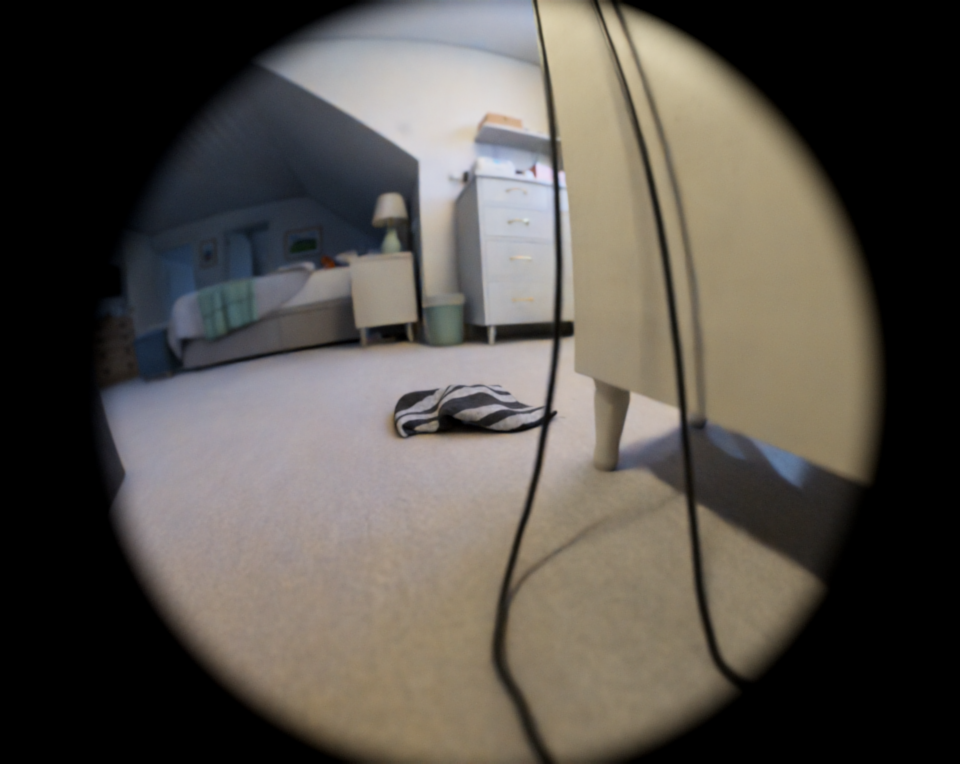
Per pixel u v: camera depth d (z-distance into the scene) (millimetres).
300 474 314
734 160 95
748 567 134
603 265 229
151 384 1243
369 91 1089
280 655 100
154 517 180
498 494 280
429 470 331
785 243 86
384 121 1189
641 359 208
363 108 1118
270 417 525
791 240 82
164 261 3221
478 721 81
